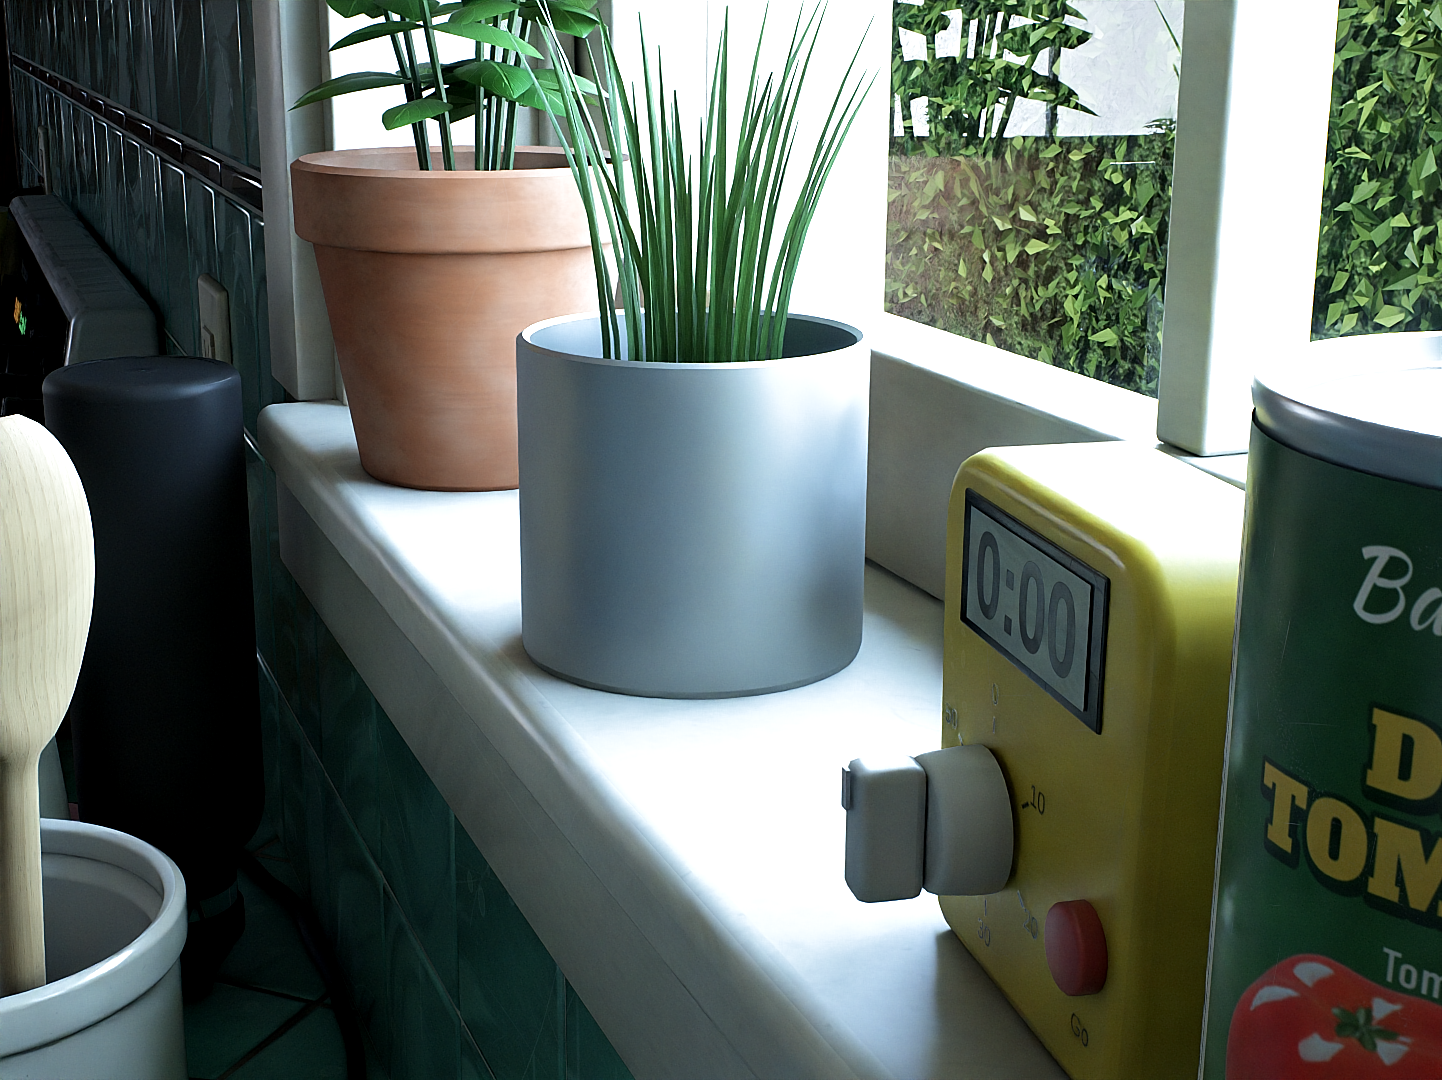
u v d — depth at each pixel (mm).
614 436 426
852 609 458
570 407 431
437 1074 656
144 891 565
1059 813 278
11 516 442
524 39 614
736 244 461
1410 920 194
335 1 596
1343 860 199
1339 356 235
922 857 298
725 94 426
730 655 437
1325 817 201
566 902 472
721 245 438
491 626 489
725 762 403
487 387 607
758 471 427
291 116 733
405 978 692
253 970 833
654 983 415
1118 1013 265
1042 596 278
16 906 477
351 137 727
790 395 426
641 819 376
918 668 461
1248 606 213
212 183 969
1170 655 249
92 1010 494
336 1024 789
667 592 432
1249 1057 217
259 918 880
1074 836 274
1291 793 205
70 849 581
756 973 320
